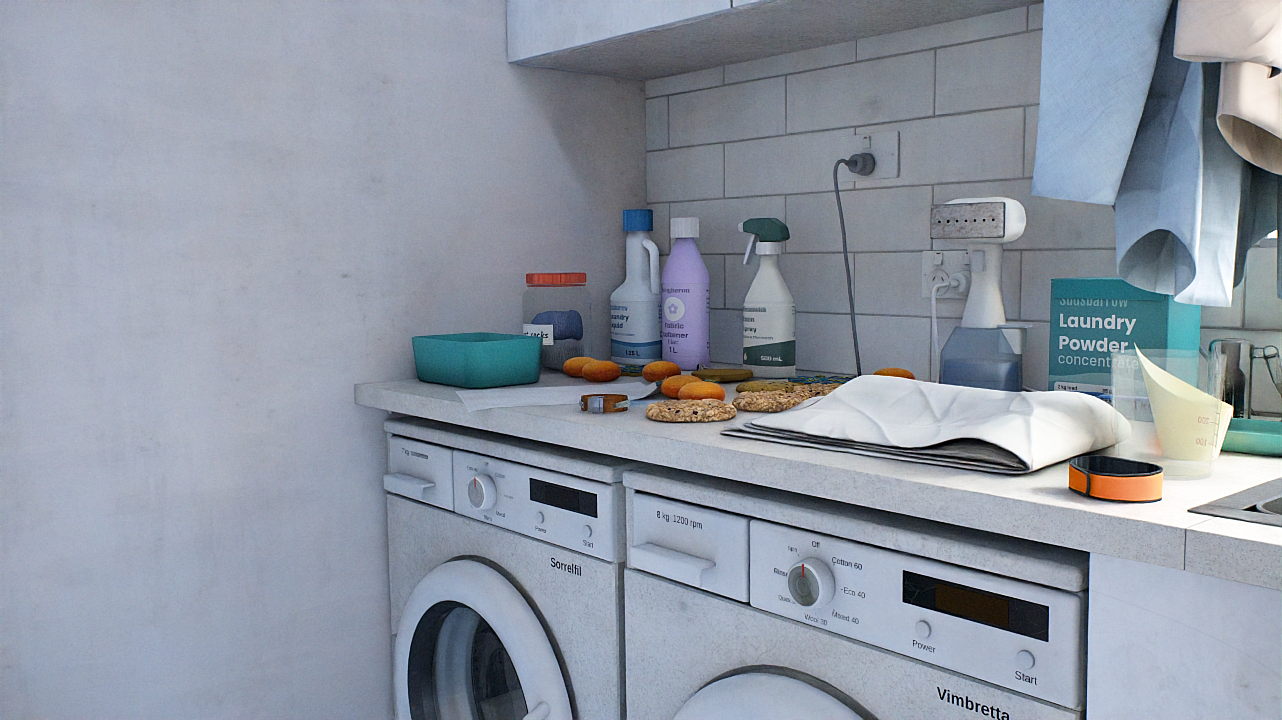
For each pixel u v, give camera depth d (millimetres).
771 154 1978
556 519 1501
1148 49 926
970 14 1642
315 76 1773
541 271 2083
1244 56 841
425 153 1909
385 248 1871
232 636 1746
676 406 1410
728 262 2079
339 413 1837
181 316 1663
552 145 2081
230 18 1681
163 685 1683
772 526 1202
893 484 1030
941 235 1469
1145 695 888
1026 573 977
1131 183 994
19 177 1514
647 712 1391
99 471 1604
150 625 1665
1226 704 842
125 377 1618
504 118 2008
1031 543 1022
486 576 1602
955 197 1703
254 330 1735
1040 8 1579
